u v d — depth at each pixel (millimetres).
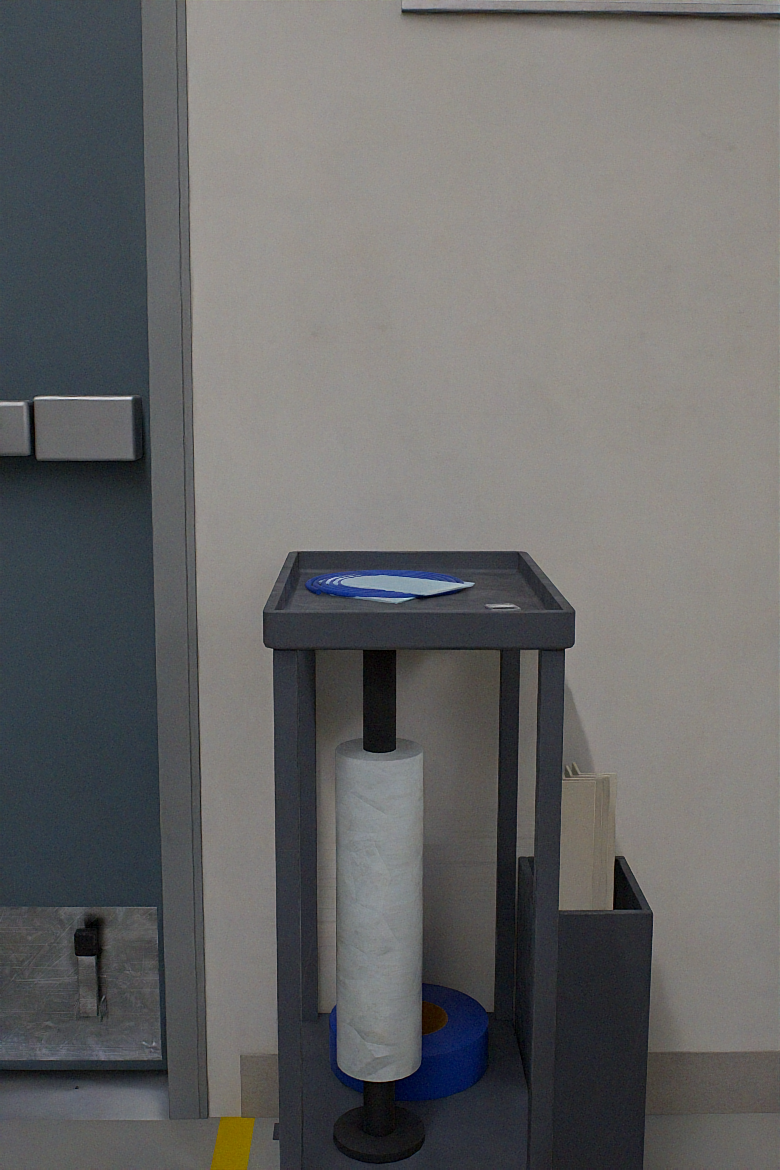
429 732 1888
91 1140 1911
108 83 1849
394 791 1488
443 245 1783
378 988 1521
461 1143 1593
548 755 1409
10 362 1907
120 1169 1841
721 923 1940
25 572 1955
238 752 1887
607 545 1850
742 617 1870
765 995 1959
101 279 1891
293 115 1753
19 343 1903
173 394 1800
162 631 1850
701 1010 1961
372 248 1782
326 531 1840
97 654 1976
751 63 1753
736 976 1954
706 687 1885
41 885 2031
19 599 1961
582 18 1740
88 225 1879
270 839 1908
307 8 1732
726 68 1753
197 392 1808
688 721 1892
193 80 1744
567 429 1824
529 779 1901
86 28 1837
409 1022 1543
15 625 1967
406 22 1737
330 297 1791
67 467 1932
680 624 1870
